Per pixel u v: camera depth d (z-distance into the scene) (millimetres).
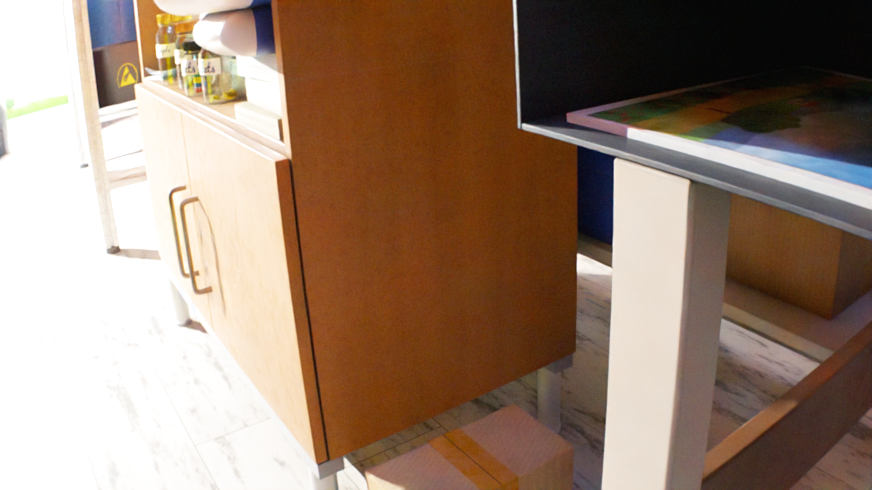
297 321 877
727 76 576
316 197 850
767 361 1353
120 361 1519
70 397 1386
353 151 861
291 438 1019
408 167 908
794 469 583
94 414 1330
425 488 849
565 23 467
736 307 913
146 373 1470
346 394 940
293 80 798
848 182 317
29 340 1621
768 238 917
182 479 1152
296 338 883
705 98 488
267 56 853
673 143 394
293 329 884
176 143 1236
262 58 866
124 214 2454
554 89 475
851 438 1100
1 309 1792
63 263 2072
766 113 445
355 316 919
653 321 407
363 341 934
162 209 1486
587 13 475
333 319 902
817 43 653
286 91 796
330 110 832
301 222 847
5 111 3590
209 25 829
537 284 1078
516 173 1005
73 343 1601
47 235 2322
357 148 863
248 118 921
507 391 1350
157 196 1509
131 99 4460
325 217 862
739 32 573
